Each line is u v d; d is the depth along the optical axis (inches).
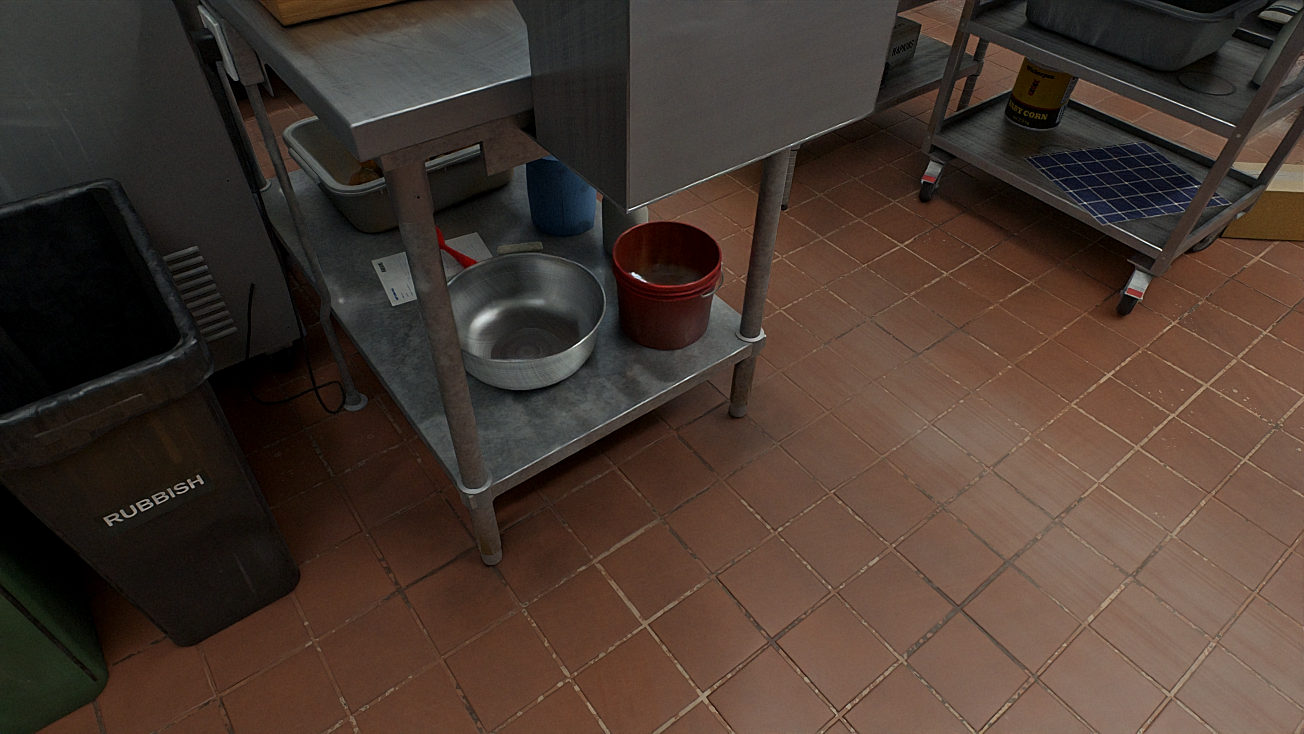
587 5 26.71
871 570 57.21
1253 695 51.38
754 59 29.98
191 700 49.24
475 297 59.30
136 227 44.77
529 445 52.46
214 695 49.51
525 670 51.17
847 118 36.00
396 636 52.60
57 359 51.94
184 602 48.57
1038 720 49.84
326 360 70.84
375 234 68.76
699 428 66.39
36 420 35.09
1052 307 79.13
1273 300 80.90
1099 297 80.46
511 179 75.71
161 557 45.20
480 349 58.41
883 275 82.03
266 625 52.86
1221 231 88.29
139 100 48.28
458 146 33.36
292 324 64.21
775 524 59.73
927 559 57.96
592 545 57.99
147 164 50.63
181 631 50.03
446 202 70.88
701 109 29.78
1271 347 75.77
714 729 48.90
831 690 50.82
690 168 31.34
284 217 70.18
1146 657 53.04
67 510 39.51
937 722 49.56
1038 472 64.03
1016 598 55.91
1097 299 80.22
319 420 65.79
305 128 70.69
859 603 55.29
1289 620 55.31
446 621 53.44
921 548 58.62
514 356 58.35
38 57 44.02
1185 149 85.38
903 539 59.21
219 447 43.07
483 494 49.76
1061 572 57.54
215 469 43.74
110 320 52.63
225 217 55.73
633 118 27.92
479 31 35.01
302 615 53.53
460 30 35.03
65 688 46.79
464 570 56.24
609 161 29.92
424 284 37.73
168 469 41.78
